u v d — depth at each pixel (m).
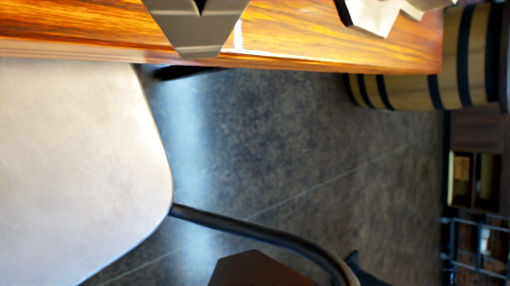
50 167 0.356
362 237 2.472
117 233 0.413
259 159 1.508
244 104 1.409
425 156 3.672
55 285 0.362
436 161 4.075
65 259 0.370
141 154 0.431
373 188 2.574
